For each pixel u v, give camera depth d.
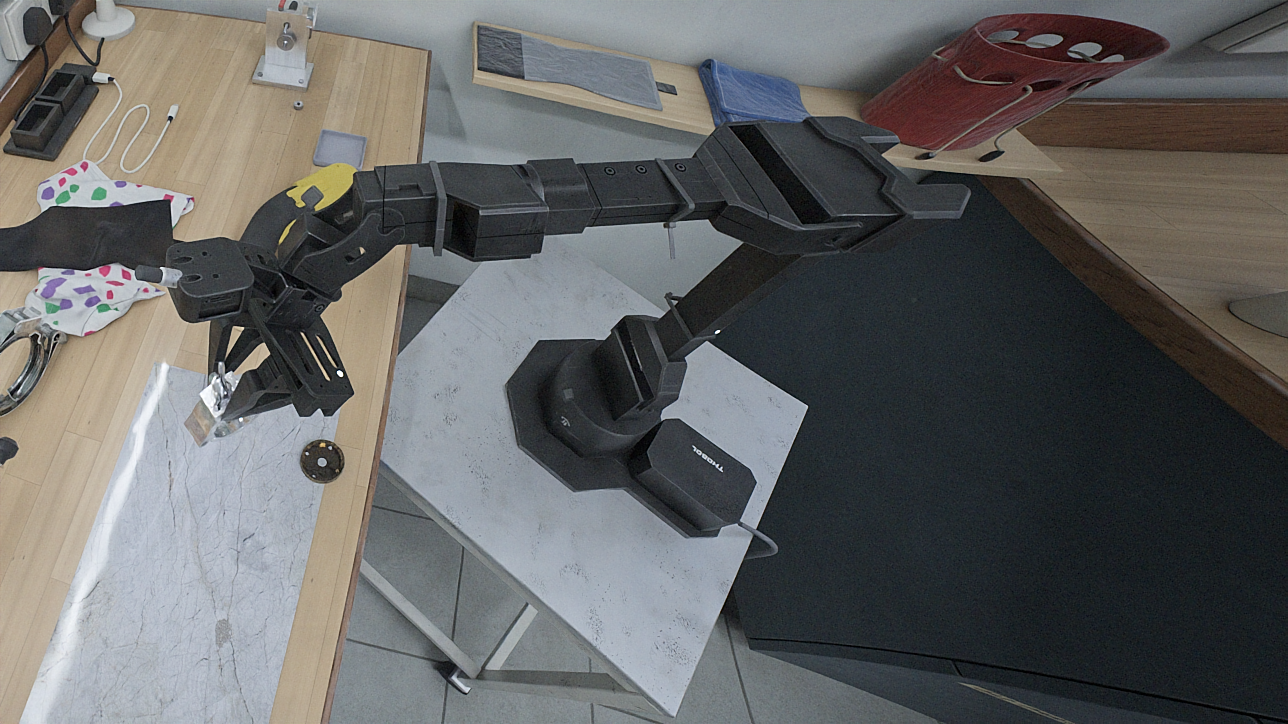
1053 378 0.767
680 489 0.603
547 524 0.640
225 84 0.976
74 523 0.589
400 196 0.371
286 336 0.419
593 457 0.673
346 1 1.030
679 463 0.619
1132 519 0.704
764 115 0.807
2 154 0.899
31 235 0.787
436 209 0.371
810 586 0.977
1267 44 0.735
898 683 0.923
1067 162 0.839
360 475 0.611
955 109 0.744
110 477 0.617
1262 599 0.647
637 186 0.369
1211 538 0.669
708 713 1.072
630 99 0.853
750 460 0.668
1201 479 0.678
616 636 0.568
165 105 0.950
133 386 0.677
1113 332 0.739
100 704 0.491
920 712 1.018
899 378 0.910
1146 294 0.713
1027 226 0.804
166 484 0.610
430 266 1.543
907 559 0.859
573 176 0.374
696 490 0.601
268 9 0.909
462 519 0.650
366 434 0.637
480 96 1.101
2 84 0.925
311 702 0.490
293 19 0.909
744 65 0.884
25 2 0.871
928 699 0.937
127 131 0.917
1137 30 0.709
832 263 1.064
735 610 1.120
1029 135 0.851
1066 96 0.712
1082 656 0.721
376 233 0.376
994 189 0.844
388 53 1.020
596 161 1.128
